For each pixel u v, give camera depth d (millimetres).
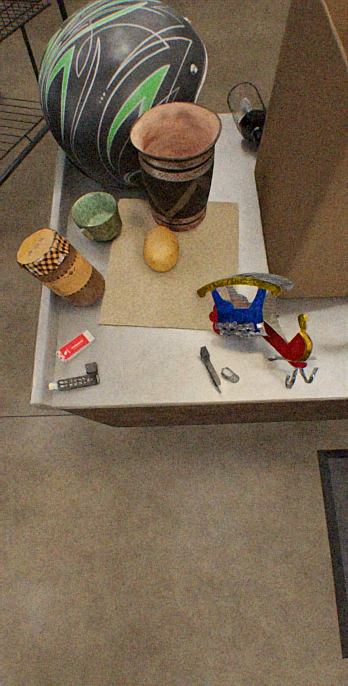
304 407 669
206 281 595
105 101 475
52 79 481
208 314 575
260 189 626
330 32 307
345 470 1040
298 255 450
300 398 530
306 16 360
